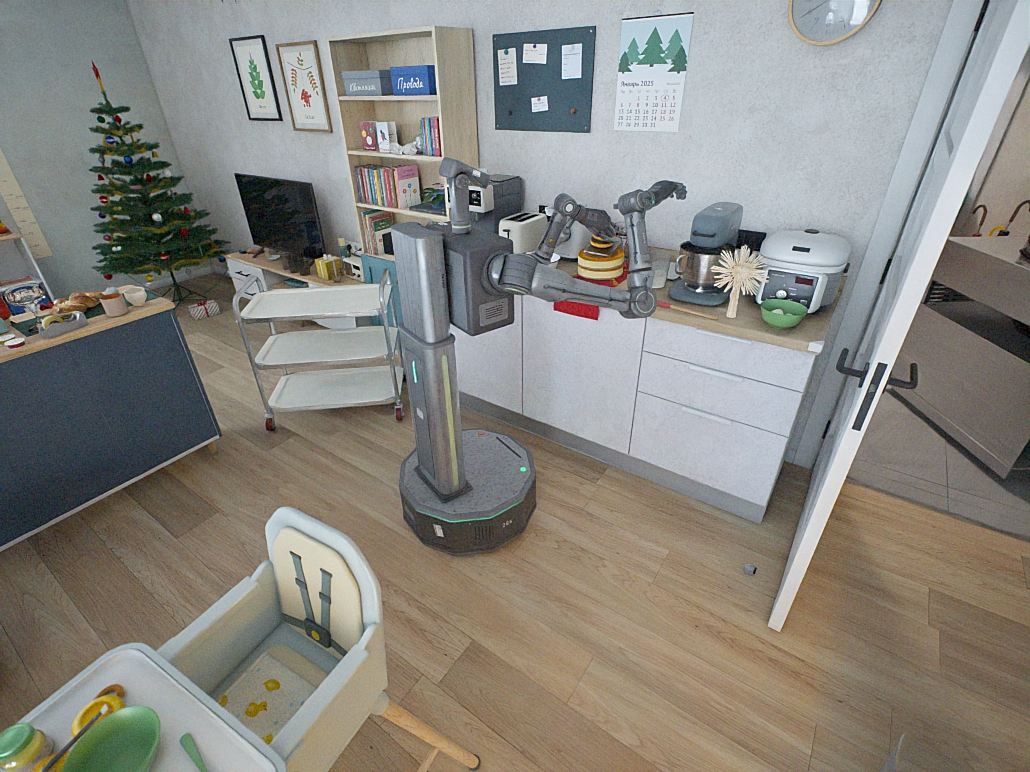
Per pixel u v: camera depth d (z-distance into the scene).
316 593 1.069
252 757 0.815
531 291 1.552
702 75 2.043
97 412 2.170
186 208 4.162
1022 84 3.371
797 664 1.663
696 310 1.935
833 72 1.807
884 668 1.645
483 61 2.571
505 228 2.439
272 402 2.870
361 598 1.013
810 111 1.892
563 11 2.247
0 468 1.955
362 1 2.841
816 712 1.537
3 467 1.961
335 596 1.034
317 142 3.563
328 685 0.923
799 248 1.795
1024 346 2.337
